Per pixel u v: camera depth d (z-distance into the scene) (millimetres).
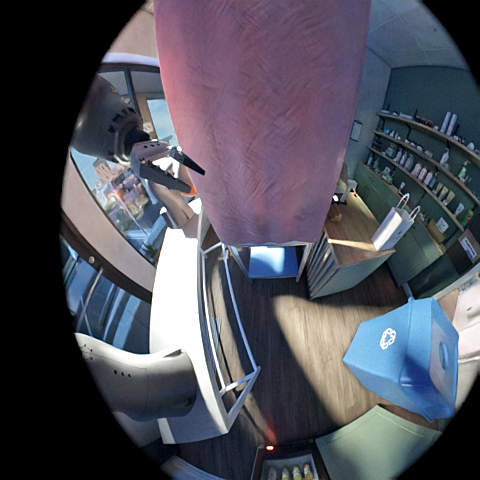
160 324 227
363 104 1094
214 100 173
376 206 1418
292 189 382
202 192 337
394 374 184
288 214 459
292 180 358
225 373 554
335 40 95
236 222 465
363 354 486
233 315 894
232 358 650
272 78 164
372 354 411
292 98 197
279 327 871
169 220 538
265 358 692
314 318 922
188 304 323
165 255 440
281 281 1163
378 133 1157
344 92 176
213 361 588
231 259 1287
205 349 252
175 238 530
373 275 1170
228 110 197
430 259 513
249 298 1022
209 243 1408
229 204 395
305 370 633
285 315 943
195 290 368
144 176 70
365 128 1357
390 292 984
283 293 1080
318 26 79
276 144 275
